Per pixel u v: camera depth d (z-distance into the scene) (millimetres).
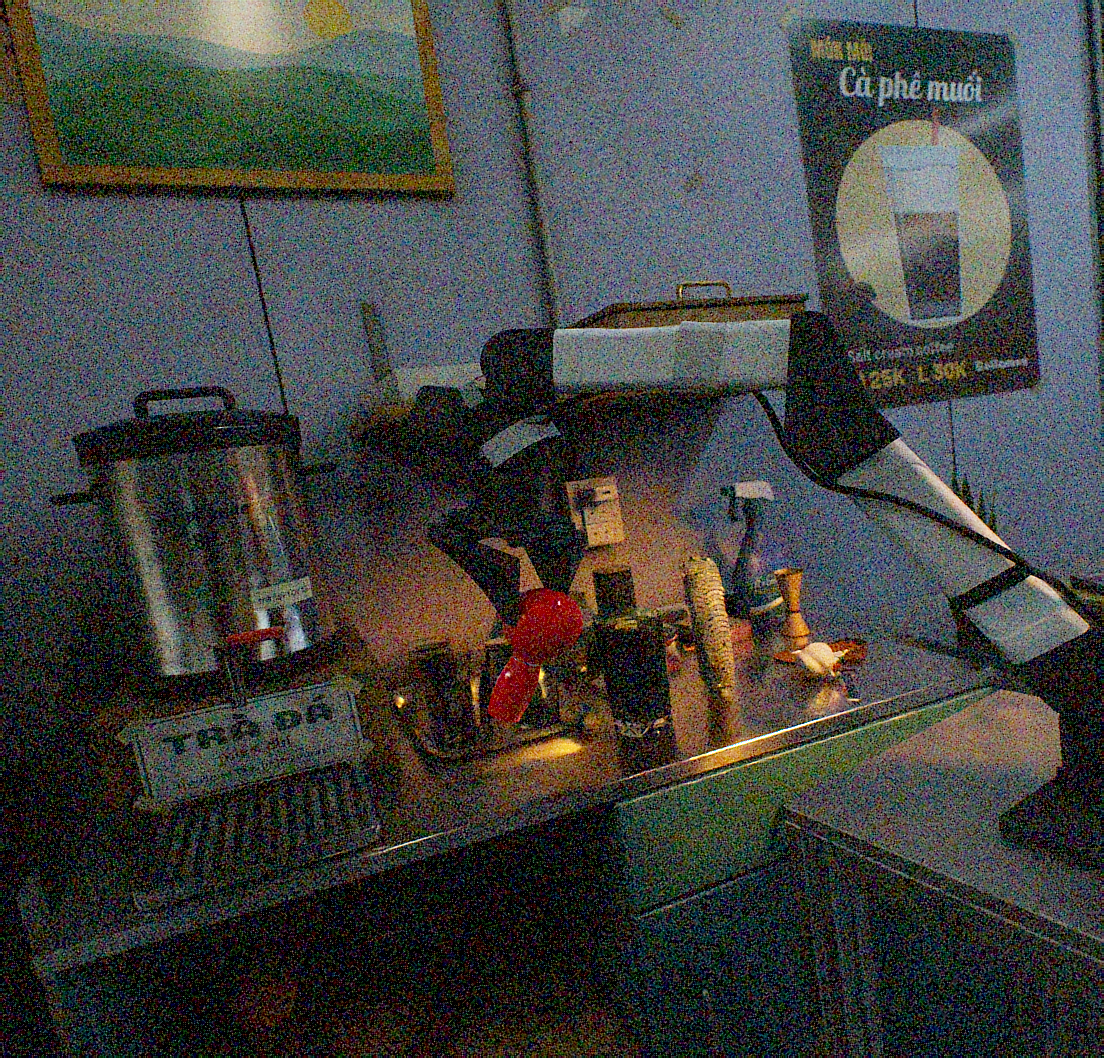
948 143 1396
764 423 1299
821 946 596
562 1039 811
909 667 927
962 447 1471
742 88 1233
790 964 806
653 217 1193
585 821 804
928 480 519
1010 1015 791
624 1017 818
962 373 1453
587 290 1162
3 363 899
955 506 519
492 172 1095
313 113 986
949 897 481
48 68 879
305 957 1003
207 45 936
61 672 945
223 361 985
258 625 770
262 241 991
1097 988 415
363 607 1075
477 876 1136
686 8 1186
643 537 1231
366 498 1065
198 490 737
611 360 579
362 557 1069
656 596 1248
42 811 882
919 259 1393
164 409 964
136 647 778
